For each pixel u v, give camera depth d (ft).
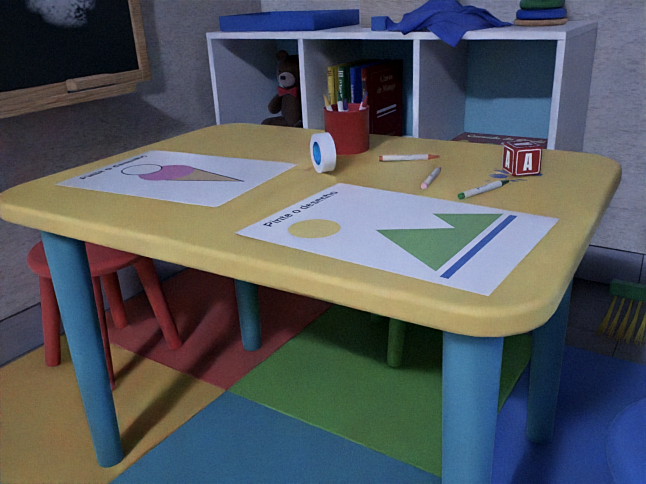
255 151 3.363
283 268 1.955
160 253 2.243
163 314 4.429
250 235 2.207
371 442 3.541
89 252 4.030
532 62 4.959
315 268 1.925
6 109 3.997
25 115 4.371
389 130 5.459
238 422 3.760
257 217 2.383
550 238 2.058
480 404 1.944
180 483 3.314
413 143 3.363
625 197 4.960
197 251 2.138
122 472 3.425
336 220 2.308
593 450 3.398
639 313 4.798
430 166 2.928
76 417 3.879
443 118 5.048
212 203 2.563
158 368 4.346
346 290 1.841
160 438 3.658
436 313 1.700
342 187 2.683
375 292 1.791
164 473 3.389
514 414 3.709
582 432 3.535
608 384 3.936
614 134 4.840
